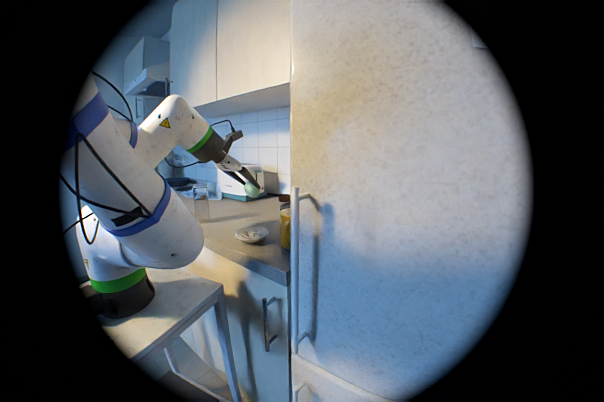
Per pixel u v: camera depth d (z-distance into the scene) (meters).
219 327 0.565
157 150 0.513
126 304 0.405
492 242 0.218
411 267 0.280
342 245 0.340
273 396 0.614
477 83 0.204
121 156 0.238
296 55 0.335
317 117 0.331
